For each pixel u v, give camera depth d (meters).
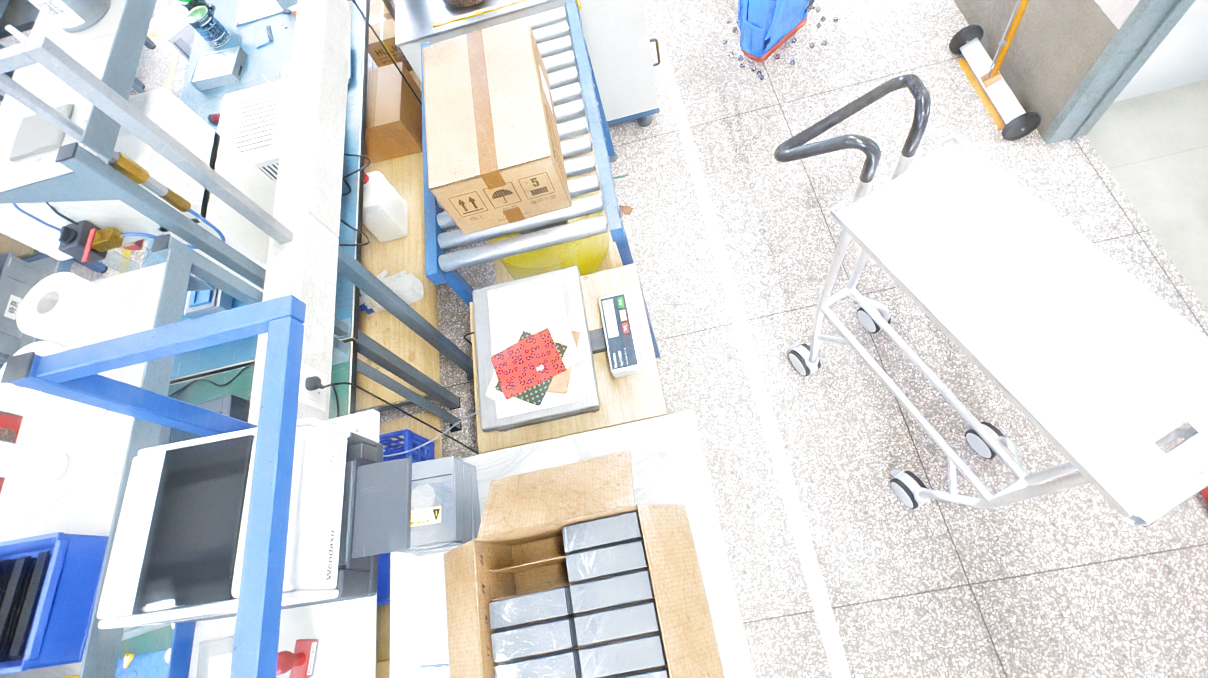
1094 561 1.670
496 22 2.038
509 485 1.183
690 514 1.218
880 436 1.916
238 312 0.613
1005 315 1.109
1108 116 2.235
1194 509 1.676
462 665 1.041
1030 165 2.213
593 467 1.165
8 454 0.846
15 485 0.924
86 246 1.151
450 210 1.528
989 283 1.140
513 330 1.472
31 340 2.545
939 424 1.897
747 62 2.691
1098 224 2.070
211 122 2.014
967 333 1.108
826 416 1.975
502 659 1.011
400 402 2.303
